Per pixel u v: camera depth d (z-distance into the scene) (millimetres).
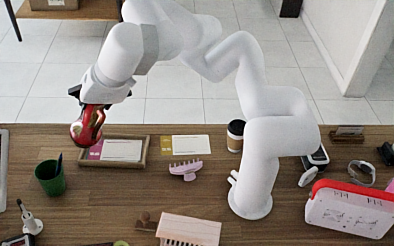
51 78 2816
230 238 919
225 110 2657
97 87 733
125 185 1020
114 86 717
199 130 1200
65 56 3047
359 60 2611
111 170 1056
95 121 893
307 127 789
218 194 1016
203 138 1172
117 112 2573
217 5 3922
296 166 1109
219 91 2818
